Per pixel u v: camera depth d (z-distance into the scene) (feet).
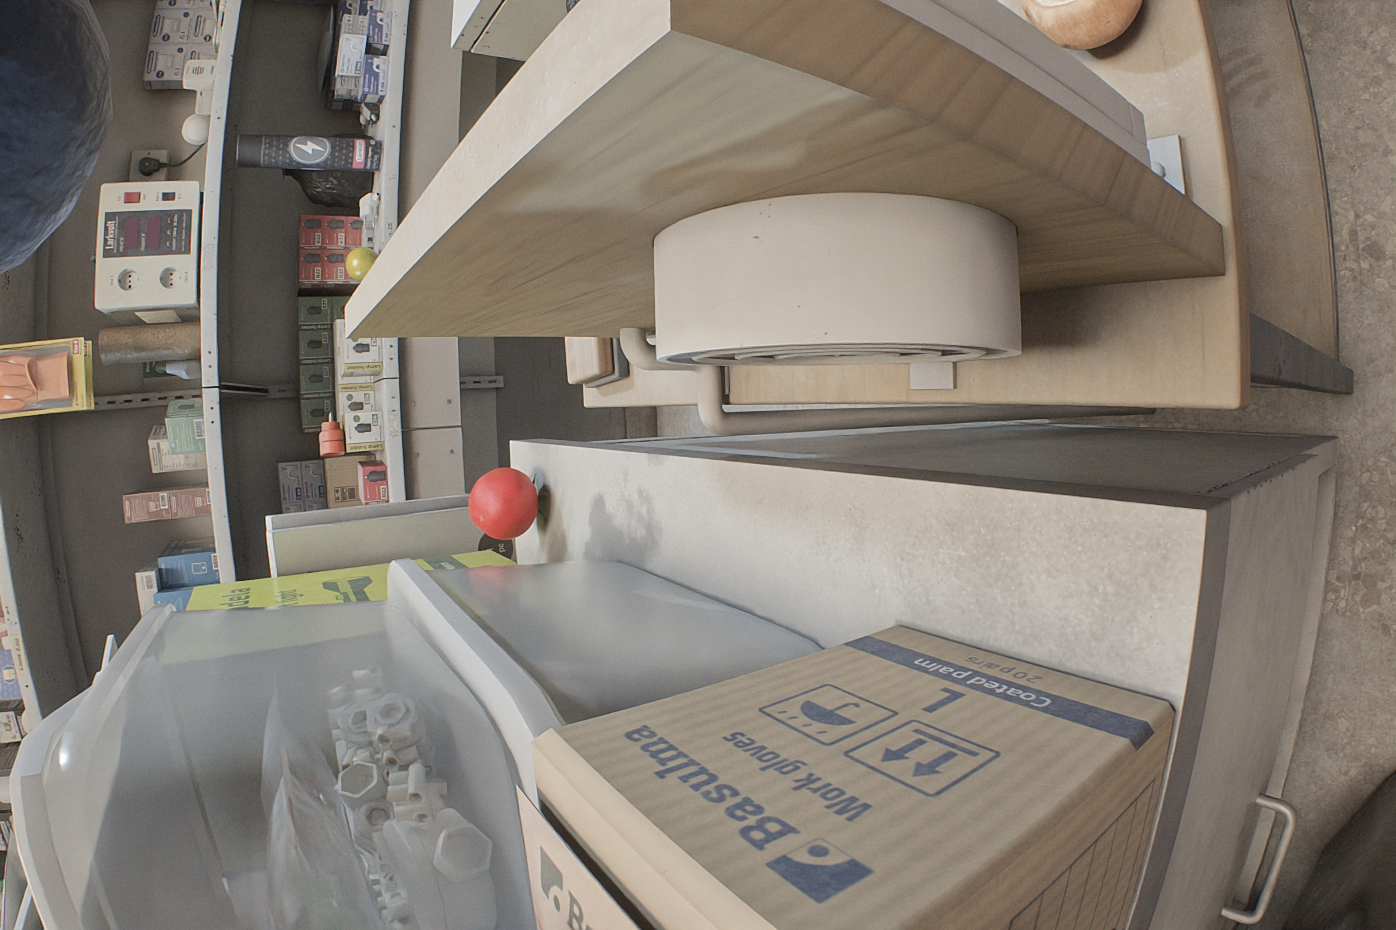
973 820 0.468
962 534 0.845
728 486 1.256
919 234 0.454
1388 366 1.919
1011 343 0.508
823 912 0.384
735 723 0.666
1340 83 1.847
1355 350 2.030
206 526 4.453
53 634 3.532
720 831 0.482
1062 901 0.498
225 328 4.366
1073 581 0.718
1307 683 2.038
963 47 0.332
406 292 0.764
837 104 0.301
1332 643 2.169
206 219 3.310
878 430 2.719
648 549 1.524
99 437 3.944
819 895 0.401
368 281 0.888
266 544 4.724
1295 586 1.190
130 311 3.313
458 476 4.411
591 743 0.626
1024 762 0.543
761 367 1.353
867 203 0.449
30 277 3.376
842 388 1.177
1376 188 1.835
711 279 0.502
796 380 1.273
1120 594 0.669
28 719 3.010
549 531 2.012
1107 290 0.767
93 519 3.951
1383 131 1.749
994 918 0.422
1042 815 0.461
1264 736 1.187
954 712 0.656
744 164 0.392
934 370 1.000
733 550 1.260
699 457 1.345
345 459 4.439
